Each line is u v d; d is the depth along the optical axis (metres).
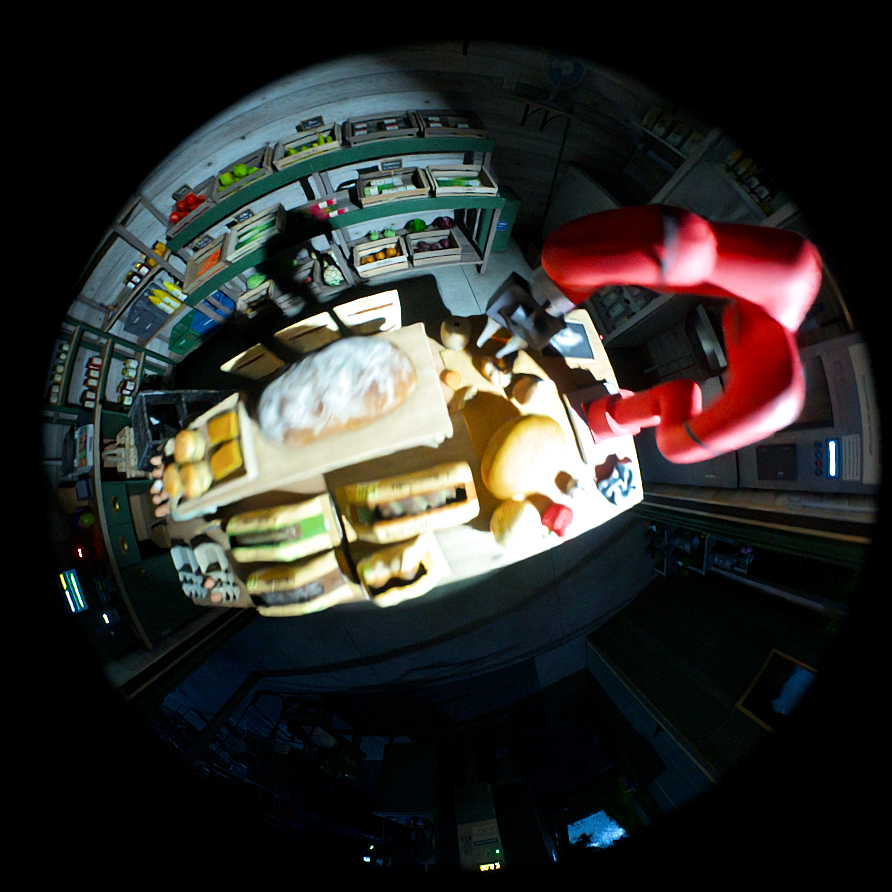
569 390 0.525
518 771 0.661
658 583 1.480
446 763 0.932
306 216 0.562
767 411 0.081
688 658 0.657
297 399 0.189
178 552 0.353
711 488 0.805
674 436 0.229
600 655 1.150
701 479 0.839
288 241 0.601
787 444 0.321
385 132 0.321
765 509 0.397
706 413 0.156
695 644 0.713
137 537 0.502
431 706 1.195
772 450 0.384
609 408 0.436
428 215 1.135
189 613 0.555
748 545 0.703
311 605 0.349
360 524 0.396
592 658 1.274
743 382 0.097
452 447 0.487
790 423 0.355
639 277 0.111
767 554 0.687
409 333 0.295
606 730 0.893
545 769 1.259
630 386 1.484
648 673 0.750
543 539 0.502
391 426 0.288
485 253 1.157
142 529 0.563
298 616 1.126
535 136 0.475
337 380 0.196
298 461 0.271
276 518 0.350
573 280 0.154
